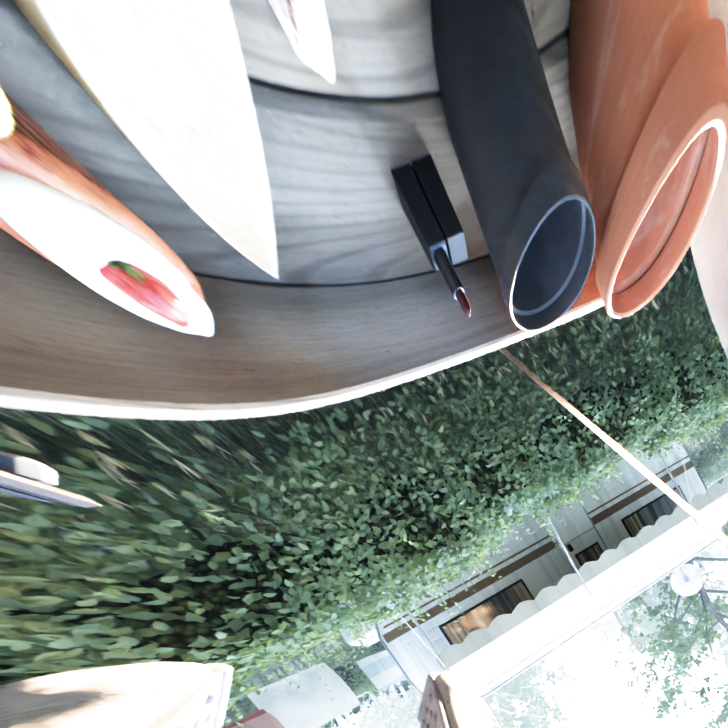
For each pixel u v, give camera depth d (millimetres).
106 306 484
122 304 445
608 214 526
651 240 613
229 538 2539
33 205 410
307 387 514
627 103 502
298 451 2439
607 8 507
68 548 2279
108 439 2395
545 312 575
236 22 436
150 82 412
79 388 472
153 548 2266
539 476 2820
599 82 516
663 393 3507
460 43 461
